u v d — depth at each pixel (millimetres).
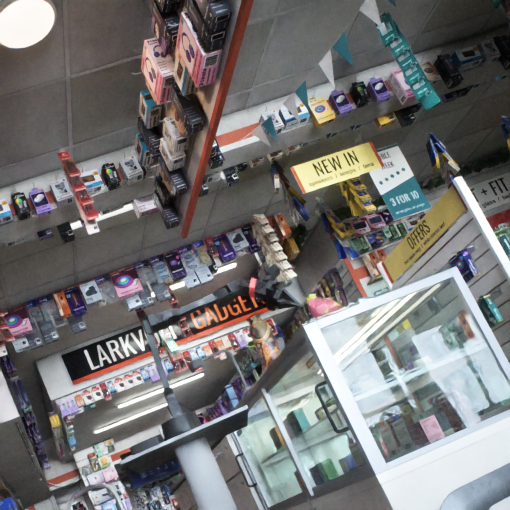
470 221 4158
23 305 6140
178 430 2389
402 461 1922
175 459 10970
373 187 6969
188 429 2386
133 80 3932
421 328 5010
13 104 3716
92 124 4157
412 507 1894
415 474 1917
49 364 7690
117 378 7666
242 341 7895
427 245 4623
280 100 4719
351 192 5604
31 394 8839
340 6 4069
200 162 3446
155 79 3337
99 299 6112
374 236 6929
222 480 2382
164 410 10770
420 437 2311
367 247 6889
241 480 3168
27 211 4264
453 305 4577
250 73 4324
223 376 10180
